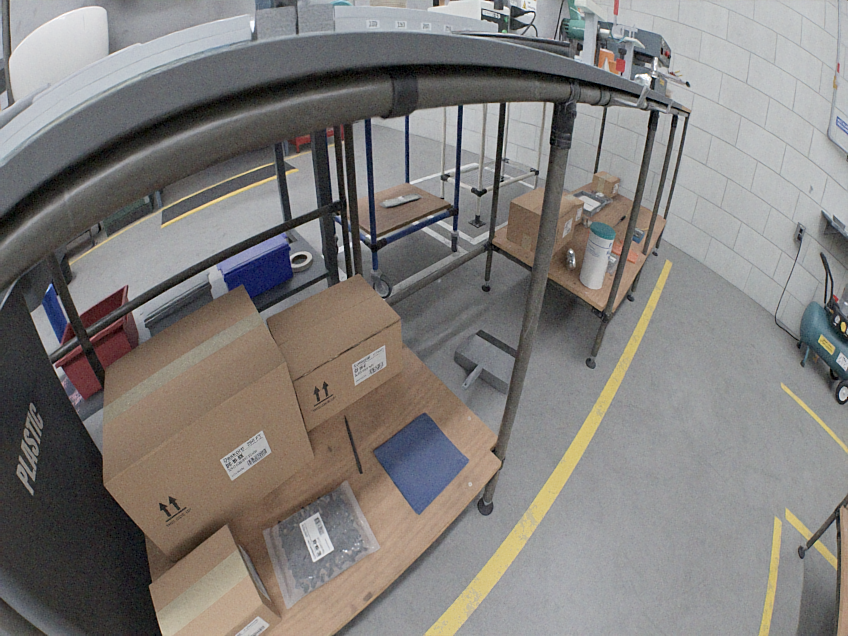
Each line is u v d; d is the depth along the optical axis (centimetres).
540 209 135.4
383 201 176.0
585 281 122.1
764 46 100.7
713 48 135.0
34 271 60.0
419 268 178.0
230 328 63.2
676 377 119.3
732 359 124.5
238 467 56.4
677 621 55.9
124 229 249.4
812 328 104.2
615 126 223.5
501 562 76.9
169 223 242.0
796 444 81.0
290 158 356.3
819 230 103.7
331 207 116.6
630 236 96.7
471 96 24.8
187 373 53.8
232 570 43.8
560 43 35.1
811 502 59.7
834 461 64.9
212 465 51.7
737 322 146.3
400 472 69.7
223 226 227.1
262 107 14.9
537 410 112.2
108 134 9.1
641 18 170.0
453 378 123.6
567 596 68.5
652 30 167.4
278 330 79.3
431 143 384.7
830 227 90.7
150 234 231.0
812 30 60.4
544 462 97.6
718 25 124.3
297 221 109.3
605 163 242.5
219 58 11.5
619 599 65.1
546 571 74.0
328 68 15.4
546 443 102.5
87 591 27.4
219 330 62.7
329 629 47.2
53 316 120.1
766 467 79.4
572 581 71.1
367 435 77.2
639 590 65.3
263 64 13.0
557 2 113.9
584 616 64.0
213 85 11.8
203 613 37.7
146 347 58.2
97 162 9.9
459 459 71.9
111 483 36.2
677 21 148.7
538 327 144.1
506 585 72.6
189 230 227.6
